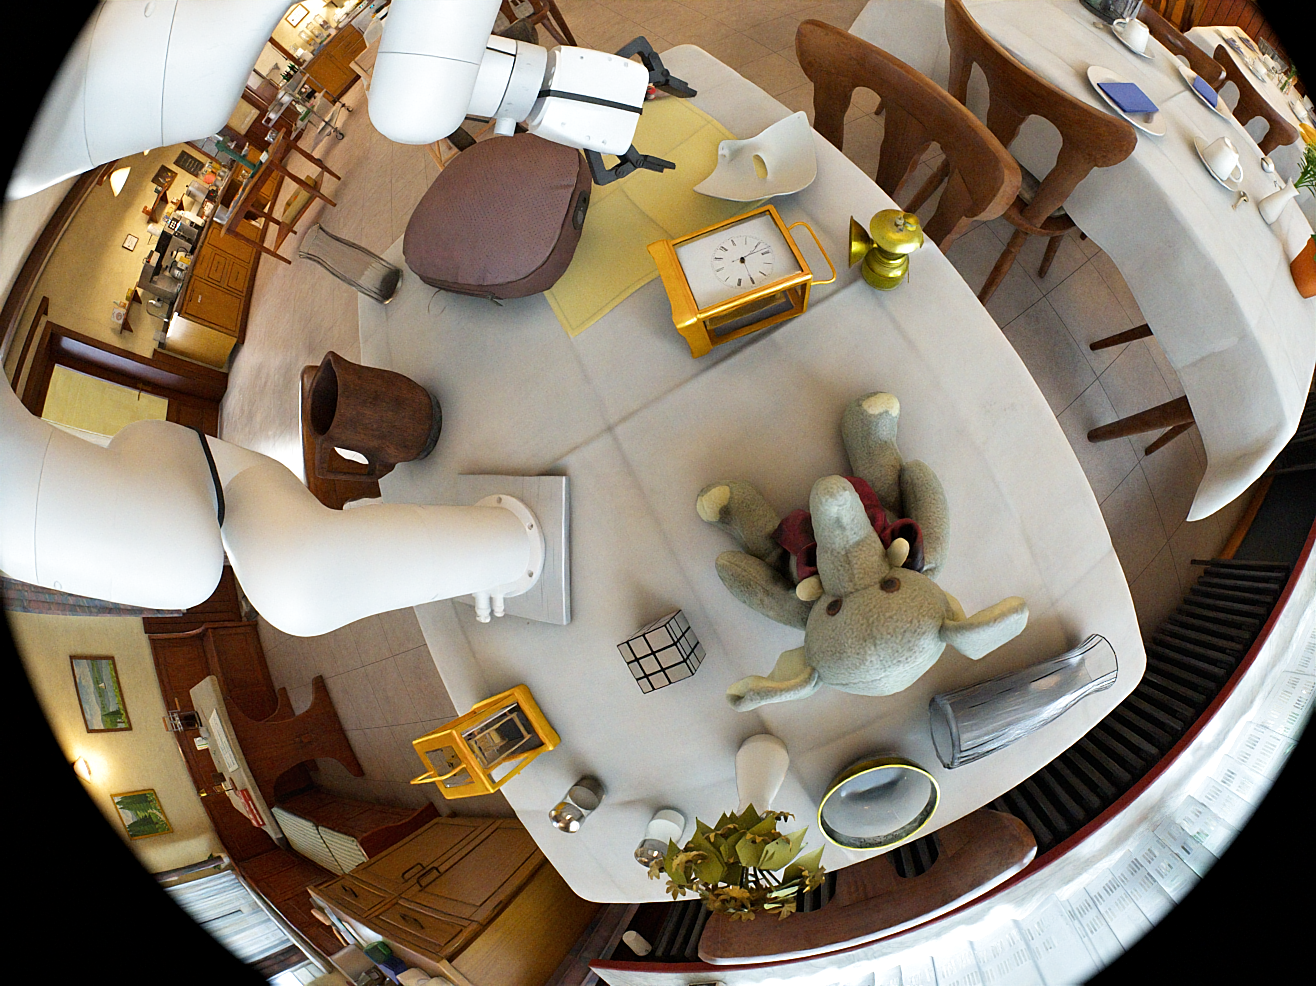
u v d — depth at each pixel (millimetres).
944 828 279
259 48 72
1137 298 459
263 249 2251
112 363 1322
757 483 405
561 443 475
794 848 166
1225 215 234
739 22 1630
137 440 102
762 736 333
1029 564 305
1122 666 227
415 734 1246
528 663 426
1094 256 933
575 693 403
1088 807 286
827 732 325
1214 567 461
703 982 291
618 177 379
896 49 673
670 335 466
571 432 474
